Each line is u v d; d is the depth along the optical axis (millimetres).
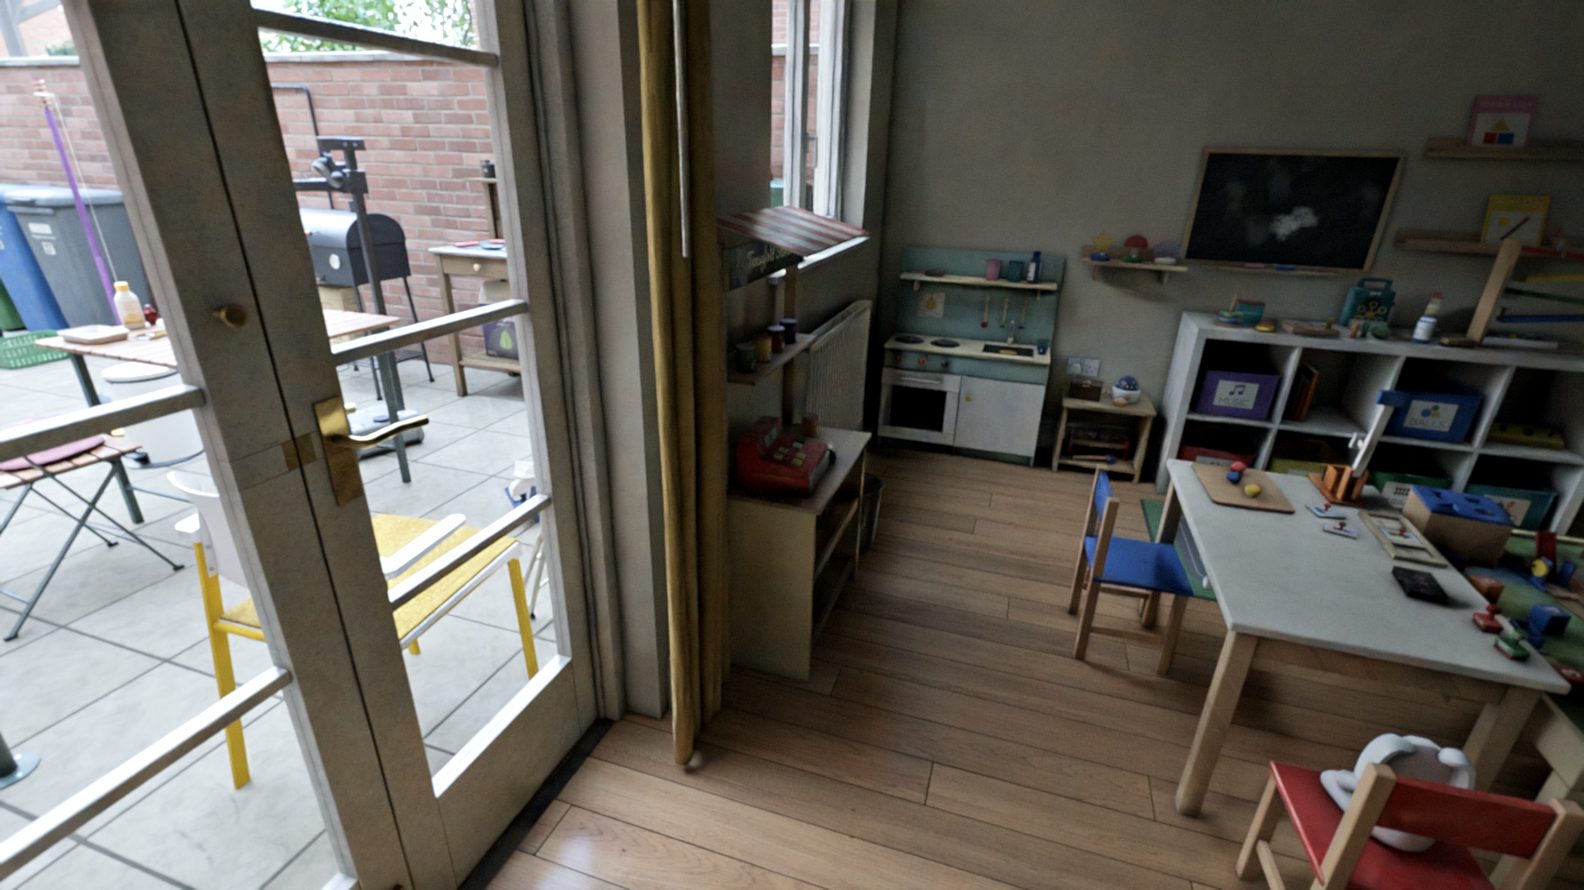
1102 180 3249
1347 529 1799
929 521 2962
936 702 1979
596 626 1778
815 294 2680
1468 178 2845
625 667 1864
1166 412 3338
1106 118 3157
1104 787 1725
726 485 1891
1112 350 3497
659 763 1758
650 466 1630
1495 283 2740
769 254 1903
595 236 1438
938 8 3208
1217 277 3244
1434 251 2962
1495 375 2767
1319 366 3243
